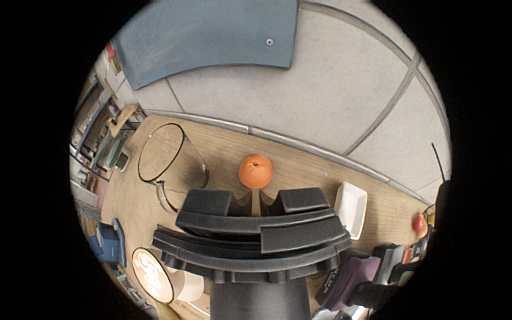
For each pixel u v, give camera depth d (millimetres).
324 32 50
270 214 62
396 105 61
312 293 87
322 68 90
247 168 159
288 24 50
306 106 147
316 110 145
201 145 240
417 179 91
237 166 215
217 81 155
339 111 128
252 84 146
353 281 51
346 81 88
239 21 54
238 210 51
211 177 203
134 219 136
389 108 74
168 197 178
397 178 148
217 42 81
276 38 68
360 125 125
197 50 91
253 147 236
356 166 204
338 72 84
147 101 268
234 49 89
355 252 98
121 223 114
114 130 212
